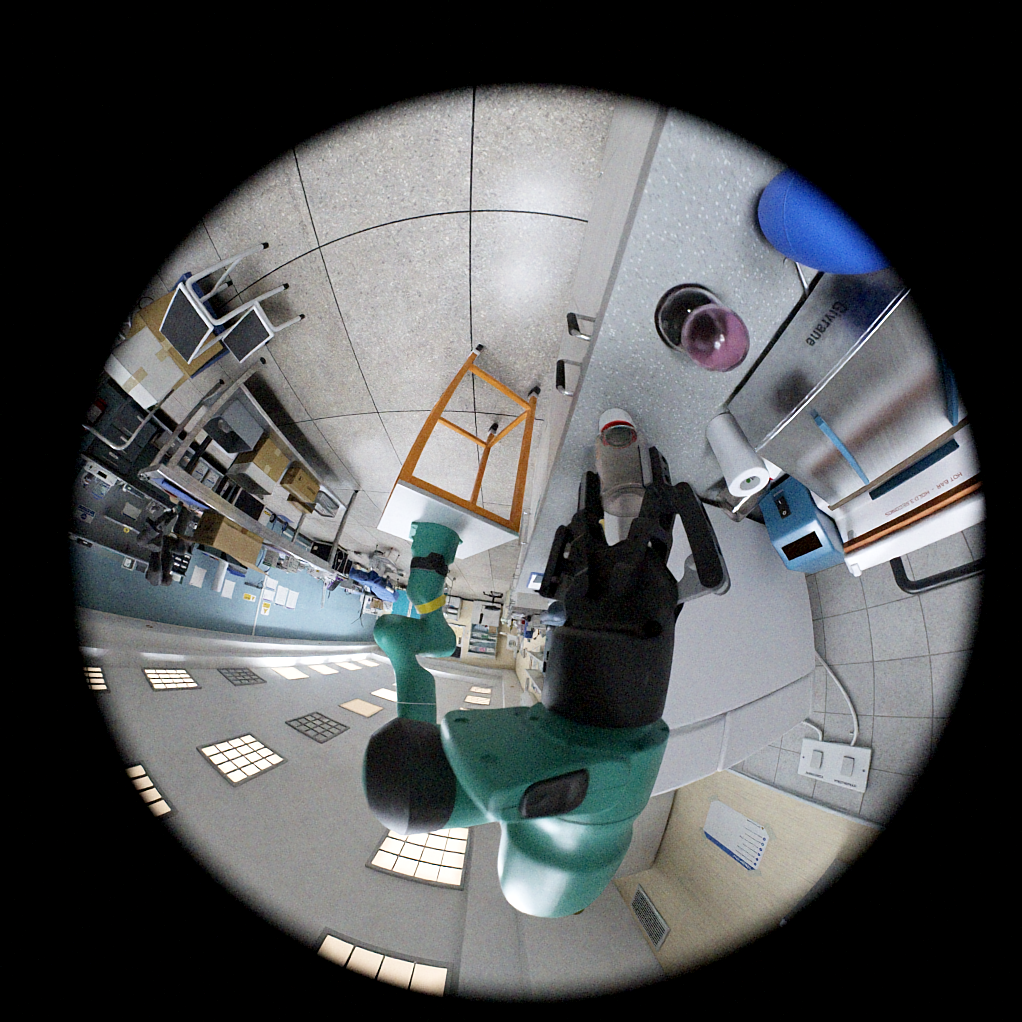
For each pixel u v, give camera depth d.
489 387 1.019
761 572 0.238
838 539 0.138
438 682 5.581
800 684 0.171
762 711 0.159
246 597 2.233
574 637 0.107
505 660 7.910
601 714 0.084
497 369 0.917
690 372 0.134
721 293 0.066
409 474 0.505
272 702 1.441
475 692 5.311
